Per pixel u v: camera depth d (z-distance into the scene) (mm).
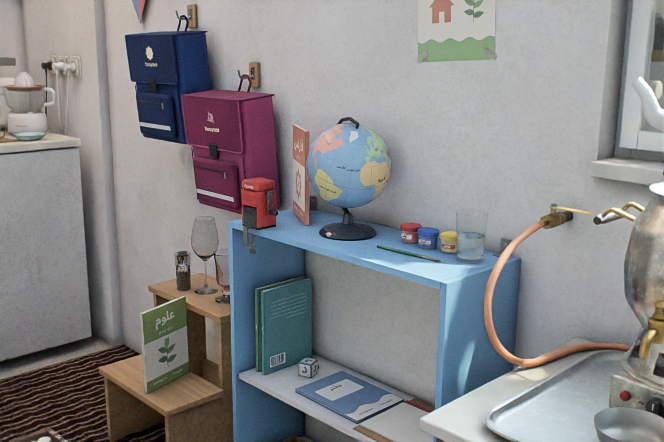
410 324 1859
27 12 3120
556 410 1201
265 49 2114
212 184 2125
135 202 2783
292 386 1935
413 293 1836
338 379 1957
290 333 2035
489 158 1630
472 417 1182
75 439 2298
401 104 1786
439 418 1178
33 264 2764
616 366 1370
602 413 1104
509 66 1559
